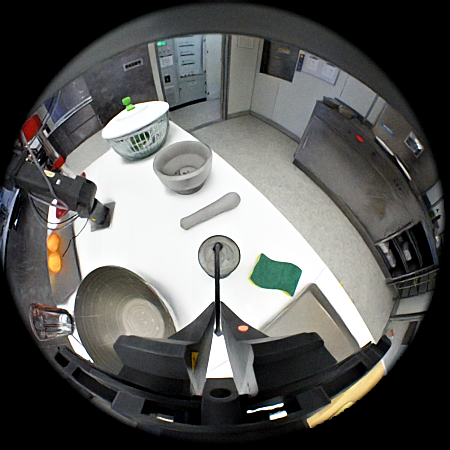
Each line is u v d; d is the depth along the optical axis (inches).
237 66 49.19
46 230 36.83
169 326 9.18
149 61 27.64
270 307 10.70
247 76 58.16
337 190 50.56
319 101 32.17
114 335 7.87
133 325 9.40
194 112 88.62
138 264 11.93
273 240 13.26
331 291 10.97
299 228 50.43
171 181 11.63
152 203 14.69
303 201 55.70
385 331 25.62
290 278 10.81
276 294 11.17
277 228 13.78
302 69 36.51
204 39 44.40
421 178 16.16
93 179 16.63
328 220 52.28
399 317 21.65
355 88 24.16
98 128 87.26
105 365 4.67
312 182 60.80
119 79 27.06
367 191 37.64
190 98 89.92
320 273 11.92
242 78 58.36
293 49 30.49
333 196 55.18
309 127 44.30
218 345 9.25
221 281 11.66
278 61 43.28
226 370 8.11
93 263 11.50
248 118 85.03
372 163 30.01
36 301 14.56
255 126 79.94
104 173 17.03
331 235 49.39
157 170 11.75
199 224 13.79
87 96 61.34
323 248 47.10
